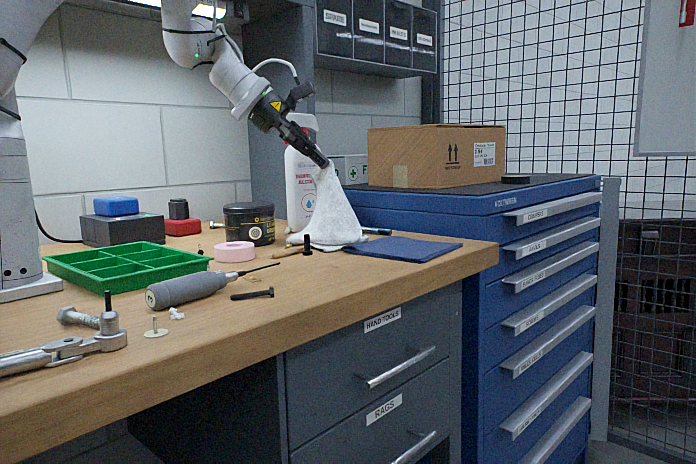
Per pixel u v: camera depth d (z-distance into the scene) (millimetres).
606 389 1625
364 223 1218
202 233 1145
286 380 632
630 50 4065
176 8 857
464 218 1023
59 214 1087
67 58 1072
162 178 1248
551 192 1256
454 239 989
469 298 1041
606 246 1556
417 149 1182
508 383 1170
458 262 841
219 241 1038
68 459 1150
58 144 1073
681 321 1848
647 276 1823
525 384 1246
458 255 845
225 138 1371
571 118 3271
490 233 1036
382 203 1169
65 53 1069
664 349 1877
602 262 1567
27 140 1032
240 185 1420
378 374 770
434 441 918
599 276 1576
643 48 1419
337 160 1375
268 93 919
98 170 1136
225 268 798
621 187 4266
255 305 603
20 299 661
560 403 1449
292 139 902
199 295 626
